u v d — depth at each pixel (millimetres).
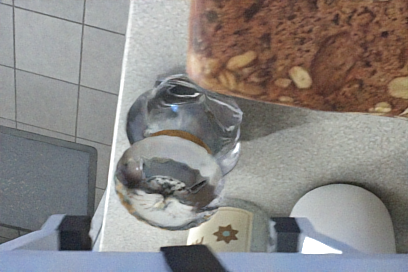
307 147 378
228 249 369
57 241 170
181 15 331
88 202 1743
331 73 200
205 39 193
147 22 337
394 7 183
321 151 378
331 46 193
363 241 336
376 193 393
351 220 350
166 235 459
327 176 391
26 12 1351
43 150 1629
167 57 351
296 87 202
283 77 200
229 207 406
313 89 202
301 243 171
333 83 201
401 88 198
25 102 1532
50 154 1635
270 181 403
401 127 355
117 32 1344
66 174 1677
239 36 191
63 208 1778
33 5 1335
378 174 382
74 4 1315
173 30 338
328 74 200
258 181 404
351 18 186
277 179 400
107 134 1556
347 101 204
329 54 195
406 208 398
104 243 479
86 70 1430
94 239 740
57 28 1365
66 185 1708
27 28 1379
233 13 187
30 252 136
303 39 191
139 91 371
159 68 357
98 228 758
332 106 205
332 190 376
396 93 200
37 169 1684
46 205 1782
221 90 208
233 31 190
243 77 201
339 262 132
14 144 1633
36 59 1434
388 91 200
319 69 198
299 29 189
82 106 1507
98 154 1611
